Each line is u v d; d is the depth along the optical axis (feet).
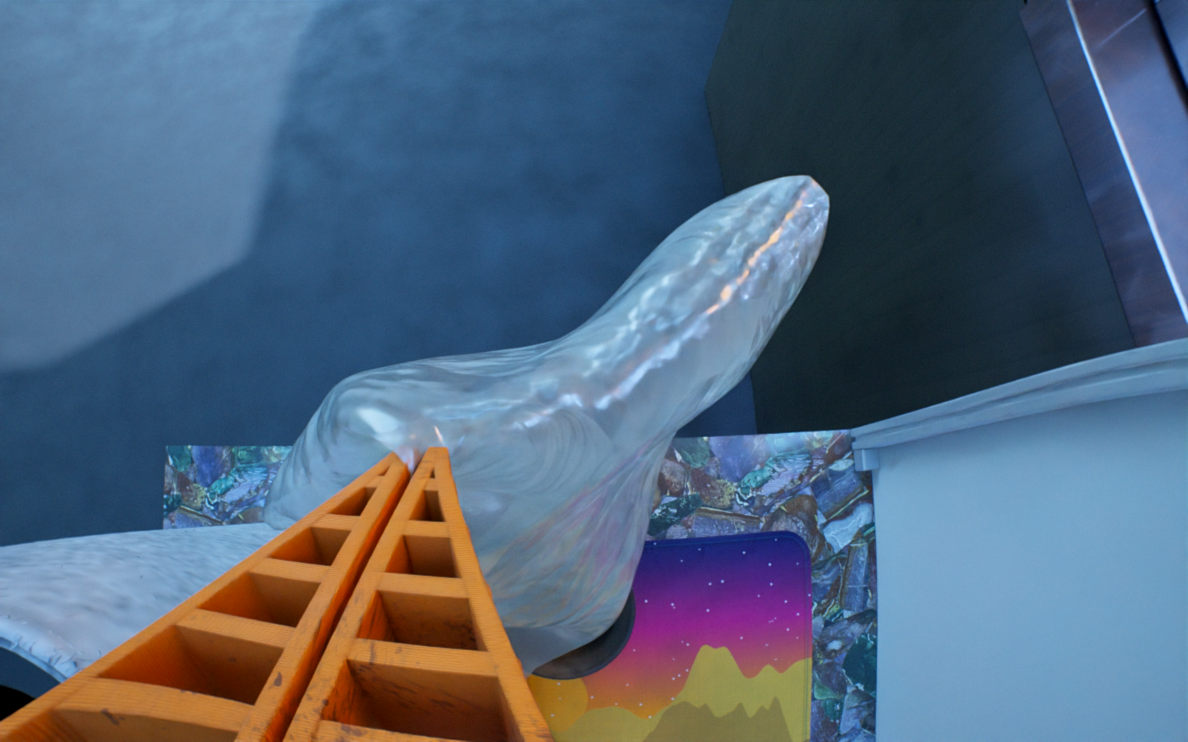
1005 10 1.348
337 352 4.263
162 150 4.731
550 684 1.387
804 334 3.214
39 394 4.144
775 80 3.179
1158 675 0.658
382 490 0.296
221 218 4.535
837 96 2.437
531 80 4.859
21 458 4.010
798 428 3.358
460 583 0.230
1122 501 0.693
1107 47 1.112
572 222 4.521
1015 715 0.874
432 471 0.319
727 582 1.451
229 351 4.255
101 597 0.405
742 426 4.180
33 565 0.420
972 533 1.042
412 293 4.373
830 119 2.559
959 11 1.510
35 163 4.703
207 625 0.191
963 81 1.539
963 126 1.577
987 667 0.952
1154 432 0.650
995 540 0.964
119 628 0.381
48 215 4.564
